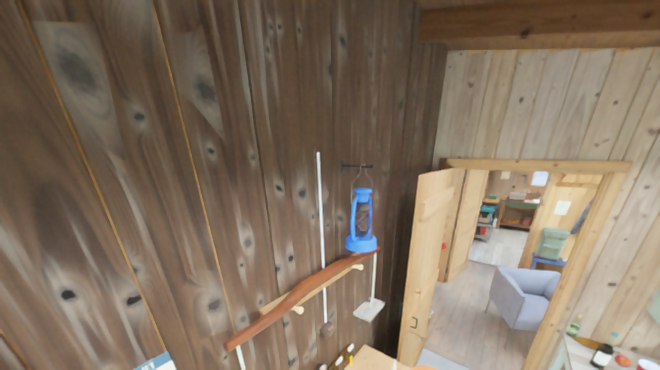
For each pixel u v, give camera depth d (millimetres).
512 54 1445
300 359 998
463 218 3526
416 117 1437
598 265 1531
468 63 1581
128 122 407
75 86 351
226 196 578
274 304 772
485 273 4239
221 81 511
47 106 335
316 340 1074
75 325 409
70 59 342
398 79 1152
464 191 3286
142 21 393
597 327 1641
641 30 838
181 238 516
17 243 340
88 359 433
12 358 361
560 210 3671
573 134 1405
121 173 414
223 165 555
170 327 539
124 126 404
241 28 526
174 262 516
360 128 979
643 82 1203
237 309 680
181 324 558
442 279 3886
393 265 1703
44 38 321
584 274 1588
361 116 966
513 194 6596
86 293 411
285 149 689
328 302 1084
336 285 1111
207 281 587
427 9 1167
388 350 2111
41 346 382
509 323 2493
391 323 1996
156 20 407
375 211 1270
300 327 946
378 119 1082
